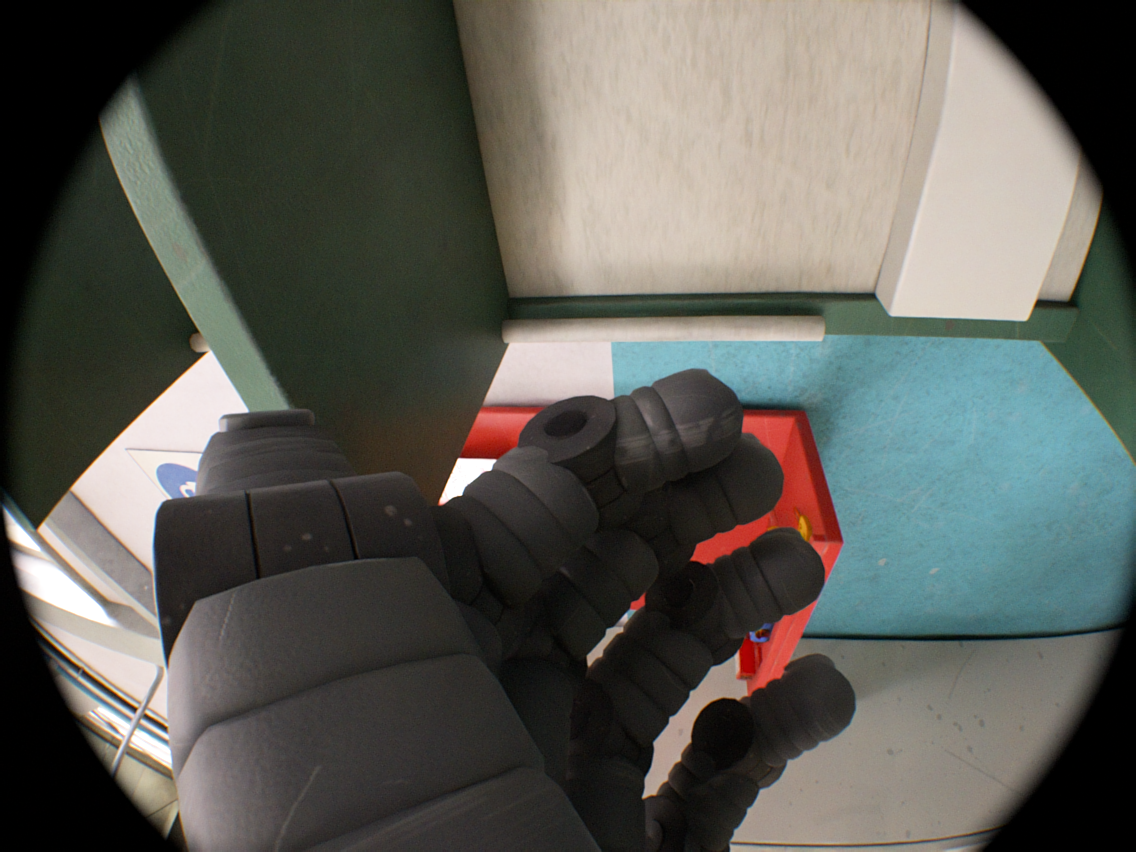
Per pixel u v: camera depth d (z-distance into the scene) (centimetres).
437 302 26.7
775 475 7.7
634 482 6.5
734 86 27.4
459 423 30.0
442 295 27.3
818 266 34.0
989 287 29.5
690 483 7.8
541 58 27.7
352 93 18.1
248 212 13.7
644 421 6.4
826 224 32.0
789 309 35.5
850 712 7.4
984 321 33.5
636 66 27.4
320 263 17.2
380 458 21.6
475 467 54.6
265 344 14.8
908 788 60.3
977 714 65.7
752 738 7.7
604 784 6.8
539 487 6.0
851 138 28.2
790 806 61.2
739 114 28.4
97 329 33.4
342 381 18.8
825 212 31.5
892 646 75.7
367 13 18.4
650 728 7.6
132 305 36.3
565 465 6.2
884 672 72.8
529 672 6.5
